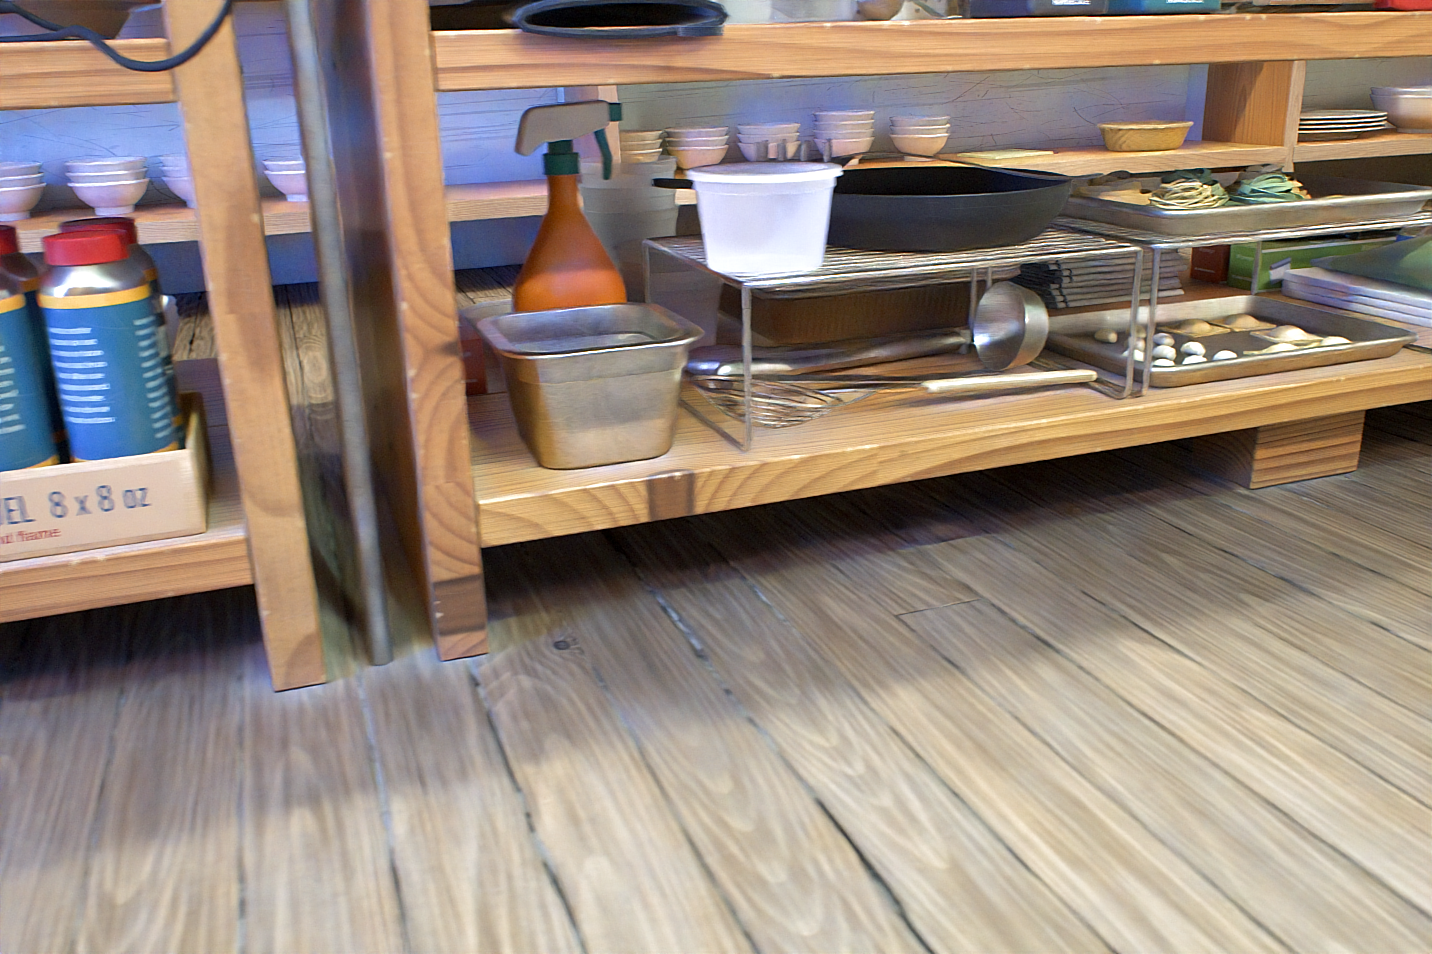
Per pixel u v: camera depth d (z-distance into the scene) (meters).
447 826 0.722
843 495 1.241
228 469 0.979
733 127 2.795
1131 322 1.060
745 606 0.998
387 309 0.930
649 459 0.972
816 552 1.102
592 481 0.925
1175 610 0.968
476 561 0.903
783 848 0.693
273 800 0.753
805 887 0.660
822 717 0.828
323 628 0.982
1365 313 1.403
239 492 0.925
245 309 0.795
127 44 0.728
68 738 0.830
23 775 0.787
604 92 2.318
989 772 0.759
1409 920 0.620
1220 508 1.176
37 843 0.717
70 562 0.806
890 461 1.002
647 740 0.807
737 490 0.961
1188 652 0.901
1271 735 0.790
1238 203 1.145
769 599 1.010
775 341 1.338
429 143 0.803
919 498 1.226
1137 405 1.076
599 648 0.935
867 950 0.612
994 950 0.609
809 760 0.779
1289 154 2.915
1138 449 1.353
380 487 1.306
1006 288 1.197
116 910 0.657
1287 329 1.278
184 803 0.752
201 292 2.492
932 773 0.760
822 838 0.701
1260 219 1.096
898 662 0.900
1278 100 2.900
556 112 1.058
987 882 0.659
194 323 2.187
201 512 0.839
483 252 2.673
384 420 1.131
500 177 2.649
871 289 1.316
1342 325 1.283
